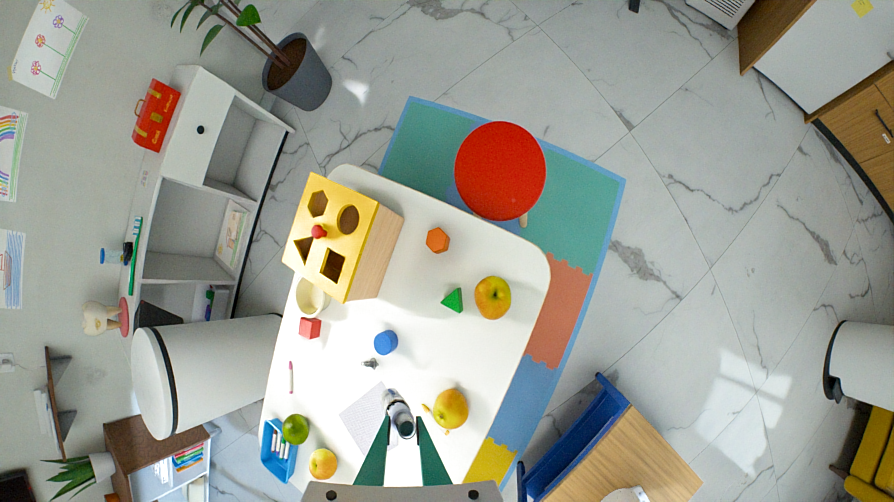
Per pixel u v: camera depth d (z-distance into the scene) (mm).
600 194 930
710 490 696
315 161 1252
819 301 590
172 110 715
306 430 561
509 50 1055
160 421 534
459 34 1117
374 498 119
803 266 639
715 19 774
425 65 1145
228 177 1270
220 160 1185
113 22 453
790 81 577
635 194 900
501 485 940
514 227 1002
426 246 556
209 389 706
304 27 1381
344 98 1240
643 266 878
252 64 1152
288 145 1311
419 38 1166
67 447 504
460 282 535
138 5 513
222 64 996
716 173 805
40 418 367
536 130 1009
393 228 532
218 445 1358
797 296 644
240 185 1289
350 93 1234
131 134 708
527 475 806
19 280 329
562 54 997
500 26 1072
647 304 865
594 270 921
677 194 853
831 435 460
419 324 549
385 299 570
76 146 490
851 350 403
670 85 870
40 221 401
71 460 467
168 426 547
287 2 1468
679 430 781
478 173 754
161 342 602
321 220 466
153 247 947
